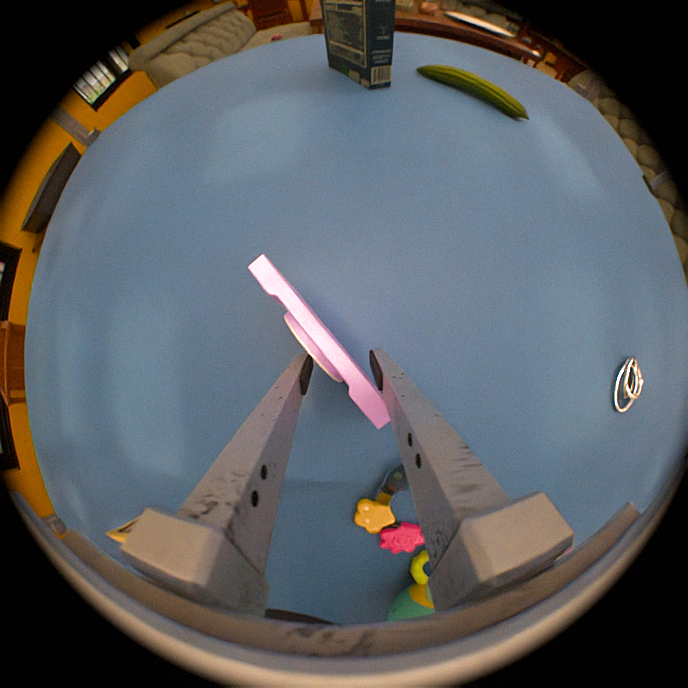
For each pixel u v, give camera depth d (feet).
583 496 0.451
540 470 0.494
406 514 0.519
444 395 0.547
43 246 0.856
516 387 0.532
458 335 0.559
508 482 0.503
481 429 0.530
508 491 0.499
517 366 0.538
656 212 0.503
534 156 0.599
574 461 0.480
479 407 0.536
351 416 0.559
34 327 0.753
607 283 0.527
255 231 0.627
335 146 0.645
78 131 0.730
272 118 0.691
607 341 0.509
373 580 0.494
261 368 0.585
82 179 0.870
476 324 0.558
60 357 0.676
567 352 0.525
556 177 0.584
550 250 0.560
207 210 0.654
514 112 0.583
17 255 1.181
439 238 0.588
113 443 0.600
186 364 0.603
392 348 0.568
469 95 0.656
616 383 0.468
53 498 0.613
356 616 0.470
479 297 0.564
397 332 0.571
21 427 1.151
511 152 0.606
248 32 2.378
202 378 0.595
